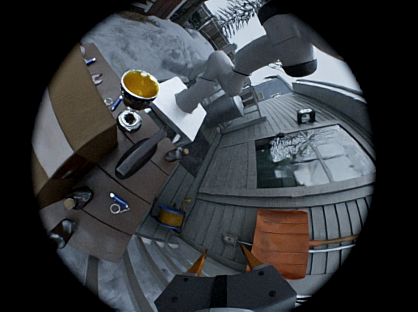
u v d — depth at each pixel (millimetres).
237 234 546
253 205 624
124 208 166
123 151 188
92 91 56
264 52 130
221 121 1345
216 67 280
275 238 341
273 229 384
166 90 426
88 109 58
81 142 55
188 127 541
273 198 559
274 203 529
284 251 259
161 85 399
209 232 670
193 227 787
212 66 281
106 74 121
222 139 1841
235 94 360
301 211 330
